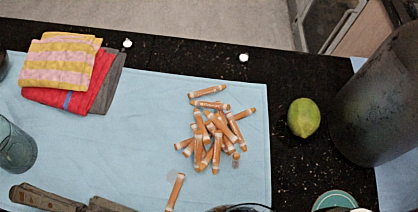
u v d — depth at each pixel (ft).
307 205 1.205
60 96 1.473
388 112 0.993
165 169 1.326
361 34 3.297
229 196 1.244
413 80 0.868
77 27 1.881
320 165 1.338
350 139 1.256
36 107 1.493
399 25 2.453
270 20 6.513
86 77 1.508
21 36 1.814
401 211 1.122
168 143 1.411
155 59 1.744
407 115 0.908
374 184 1.245
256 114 1.528
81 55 1.587
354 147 1.245
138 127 1.461
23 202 1.005
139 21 6.326
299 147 1.407
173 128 1.465
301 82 1.670
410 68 0.886
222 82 1.654
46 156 1.324
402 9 2.581
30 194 1.027
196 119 1.387
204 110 1.538
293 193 1.249
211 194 1.251
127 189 1.253
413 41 0.909
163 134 1.442
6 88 1.553
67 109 1.445
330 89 1.640
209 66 1.726
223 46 1.826
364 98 1.141
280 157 1.374
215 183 1.287
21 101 1.508
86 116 1.483
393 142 1.029
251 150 1.396
